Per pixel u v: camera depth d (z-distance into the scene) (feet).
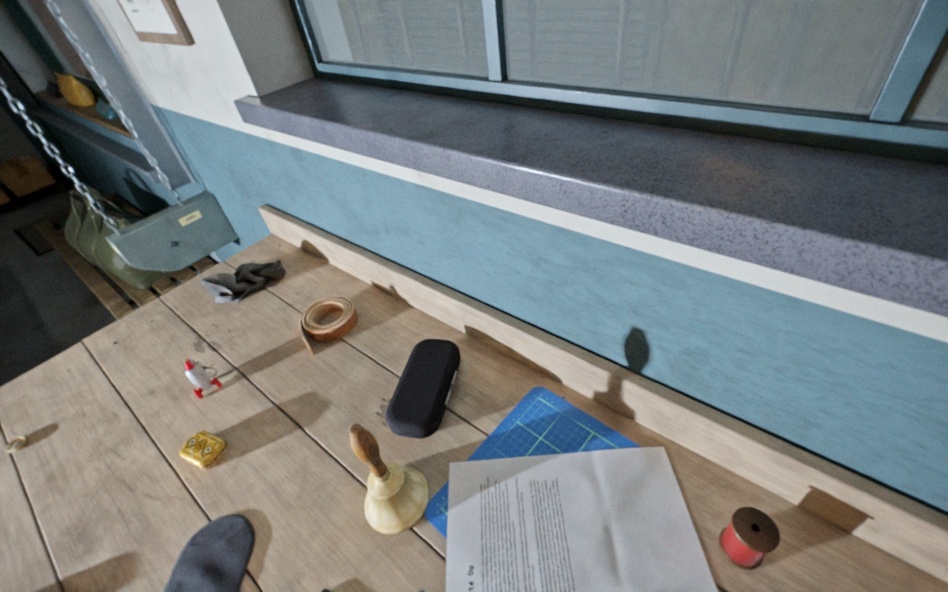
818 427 1.432
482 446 1.911
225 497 1.882
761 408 1.534
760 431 1.570
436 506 1.738
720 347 1.493
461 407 2.086
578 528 1.615
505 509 1.697
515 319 2.142
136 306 7.812
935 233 0.963
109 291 5.621
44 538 1.856
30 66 7.326
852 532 1.498
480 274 2.149
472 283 2.242
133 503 1.911
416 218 2.219
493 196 1.768
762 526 1.396
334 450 1.991
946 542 1.291
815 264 1.053
